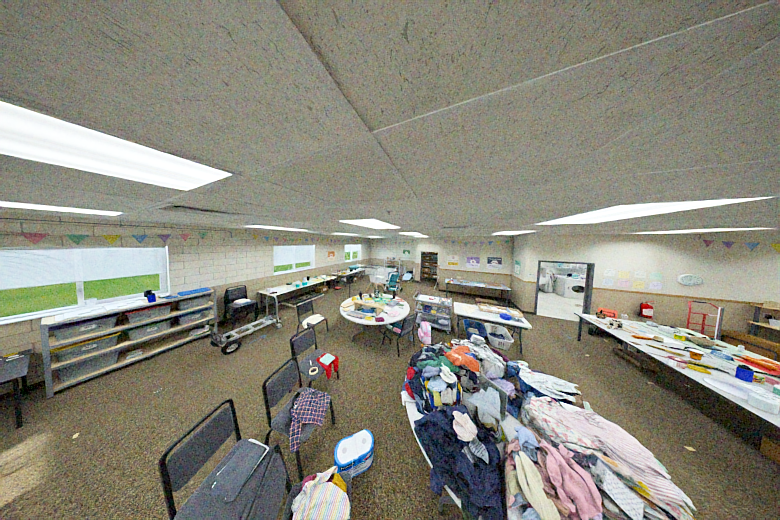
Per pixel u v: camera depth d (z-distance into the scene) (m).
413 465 1.332
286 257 4.899
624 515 0.724
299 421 1.321
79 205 1.336
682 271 3.199
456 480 0.883
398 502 1.141
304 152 0.482
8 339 1.816
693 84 0.262
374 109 0.324
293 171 0.615
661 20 0.189
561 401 1.274
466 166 0.553
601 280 3.679
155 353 2.495
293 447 1.211
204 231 3.220
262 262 4.248
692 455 1.425
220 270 3.474
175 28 0.203
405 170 0.591
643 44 0.210
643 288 3.419
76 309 2.145
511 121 0.347
